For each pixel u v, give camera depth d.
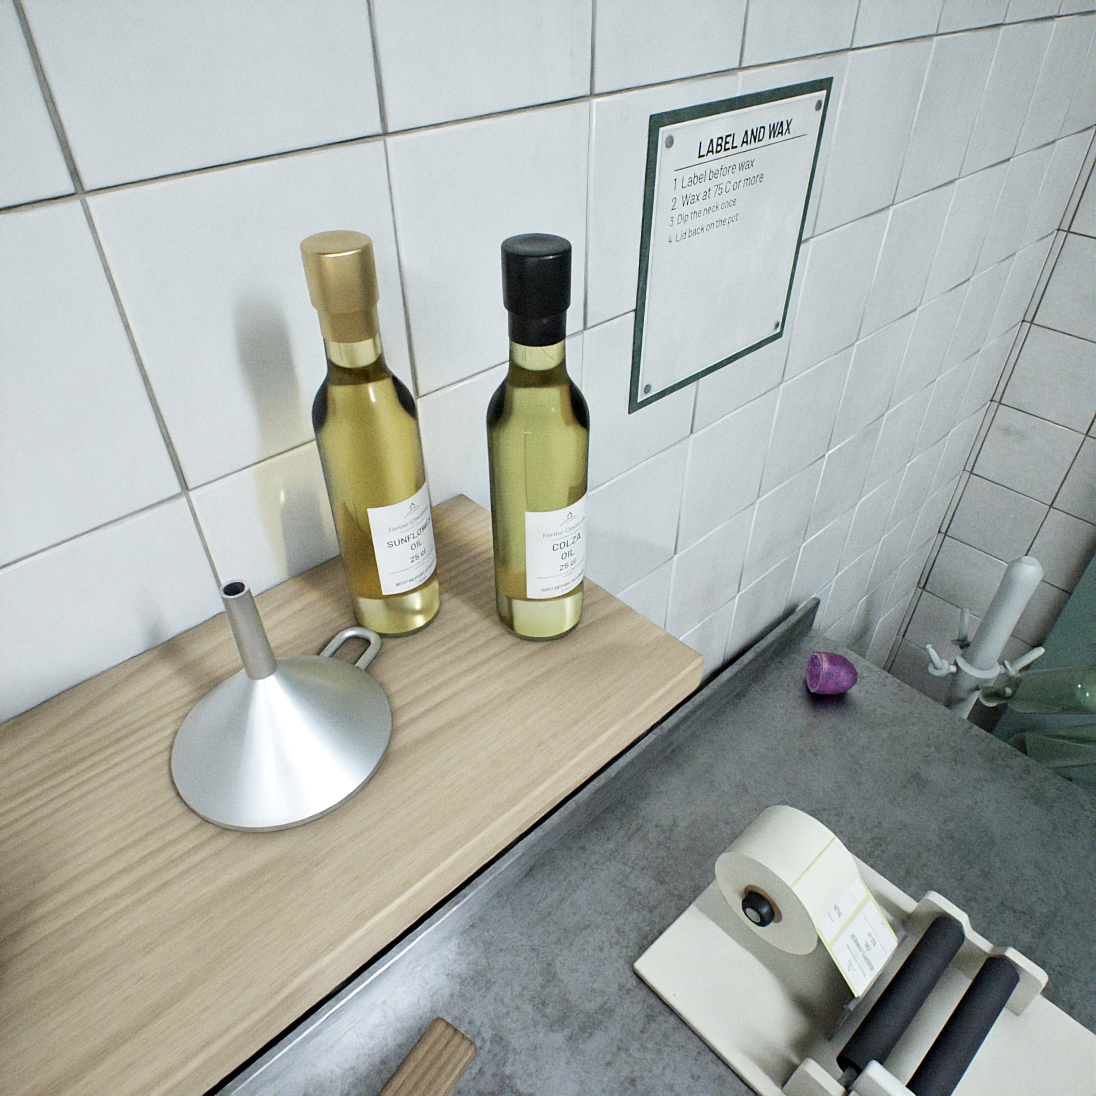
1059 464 1.420
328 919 0.331
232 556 0.471
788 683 1.142
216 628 0.462
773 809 0.801
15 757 0.392
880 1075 0.638
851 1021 0.784
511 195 0.487
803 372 0.879
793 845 0.748
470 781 0.383
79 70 0.311
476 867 0.372
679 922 0.860
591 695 0.425
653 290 0.620
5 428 0.354
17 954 0.318
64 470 0.381
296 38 0.361
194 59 0.337
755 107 0.601
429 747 0.398
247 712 0.361
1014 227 1.118
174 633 0.469
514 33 0.436
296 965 0.317
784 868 0.730
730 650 1.132
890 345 1.008
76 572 0.409
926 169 0.848
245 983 0.311
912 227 0.891
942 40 0.747
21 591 0.394
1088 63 1.026
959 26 0.757
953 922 0.793
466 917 0.854
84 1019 0.300
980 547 1.604
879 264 0.878
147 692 0.425
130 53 0.320
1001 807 0.987
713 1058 0.773
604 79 0.493
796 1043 0.768
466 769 0.389
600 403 0.648
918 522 1.510
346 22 0.372
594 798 0.945
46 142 0.315
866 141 0.739
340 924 0.330
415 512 0.410
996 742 1.064
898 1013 0.717
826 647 1.197
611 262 0.577
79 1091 0.281
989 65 0.837
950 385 1.252
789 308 0.787
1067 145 1.112
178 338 0.389
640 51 0.503
